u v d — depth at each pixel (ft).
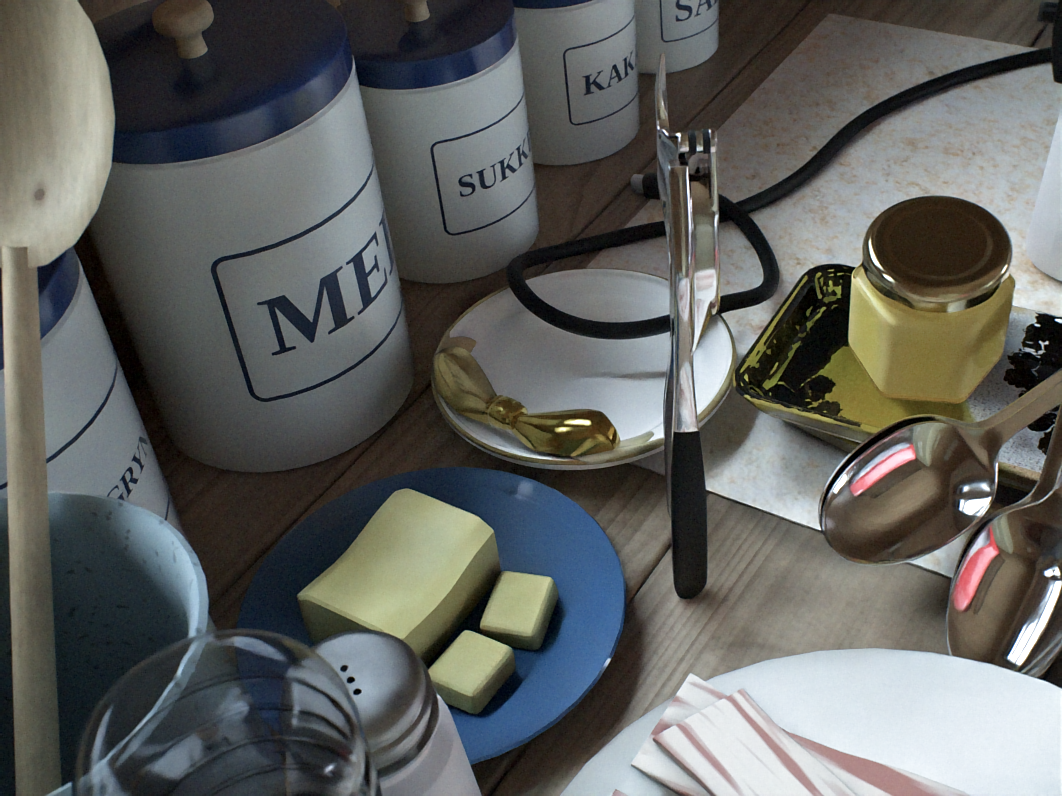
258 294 1.674
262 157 1.570
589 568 1.625
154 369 1.803
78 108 1.094
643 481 1.785
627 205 2.280
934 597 1.593
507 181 2.088
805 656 1.474
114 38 1.711
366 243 1.754
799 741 1.381
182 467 1.896
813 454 1.784
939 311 1.591
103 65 1.076
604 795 1.378
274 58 1.624
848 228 2.159
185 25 1.602
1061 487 1.522
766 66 2.592
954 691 1.431
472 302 2.119
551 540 1.676
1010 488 1.677
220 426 1.815
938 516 1.549
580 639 1.552
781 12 2.755
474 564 1.583
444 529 1.592
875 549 1.536
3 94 1.098
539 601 1.570
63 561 1.198
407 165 2.017
